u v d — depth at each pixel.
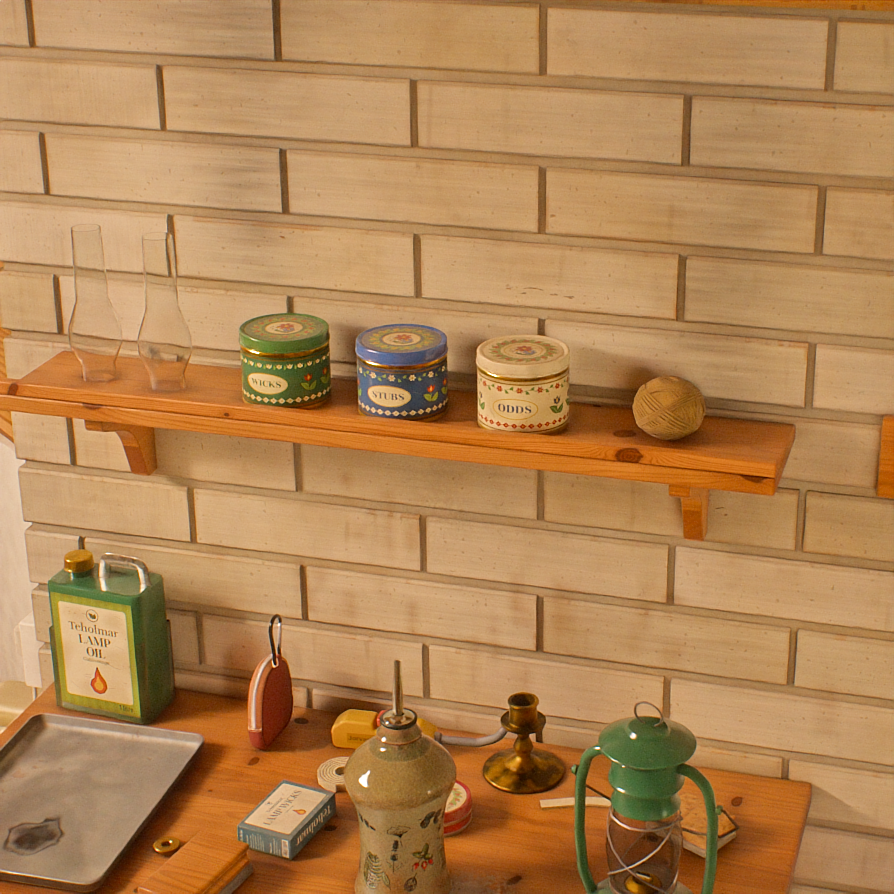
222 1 1.756
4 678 3.089
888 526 1.766
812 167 1.659
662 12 1.647
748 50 1.638
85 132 1.855
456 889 1.723
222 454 1.942
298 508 1.942
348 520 1.930
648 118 1.684
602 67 1.680
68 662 1.996
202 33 1.774
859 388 1.724
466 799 1.818
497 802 1.857
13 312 1.949
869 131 1.634
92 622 1.964
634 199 1.716
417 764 1.643
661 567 1.849
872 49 1.608
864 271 1.684
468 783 1.889
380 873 1.677
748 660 1.861
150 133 1.835
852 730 1.857
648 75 1.671
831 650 1.831
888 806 1.878
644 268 1.739
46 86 1.841
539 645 1.929
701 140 1.678
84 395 1.800
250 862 1.764
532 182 1.738
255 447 1.928
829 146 1.648
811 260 1.698
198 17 1.769
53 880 1.715
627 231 1.730
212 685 2.057
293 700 2.034
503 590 1.915
